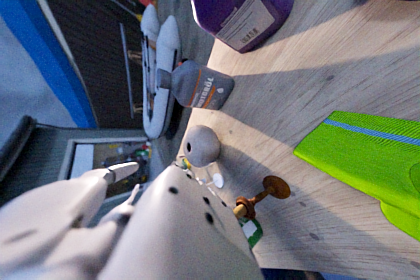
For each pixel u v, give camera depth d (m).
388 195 0.183
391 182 0.182
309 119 0.232
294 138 0.252
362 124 0.193
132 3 2.924
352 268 0.227
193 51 2.006
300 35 0.239
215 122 0.448
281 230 0.297
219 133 0.436
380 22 0.187
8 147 3.166
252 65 0.311
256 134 0.317
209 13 0.220
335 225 0.228
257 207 0.340
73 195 0.058
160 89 1.850
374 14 0.190
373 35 0.189
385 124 0.182
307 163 0.241
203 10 0.218
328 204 0.229
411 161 0.174
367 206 0.202
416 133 0.172
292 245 0.285
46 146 3.637
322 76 0.218
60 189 0.061
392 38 0.181
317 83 0.223
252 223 0.331
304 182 0.248
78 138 4.094
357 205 0.207
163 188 0.057
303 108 0.237
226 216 0.077
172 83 0.276
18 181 2.981
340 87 0.205
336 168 0.211
